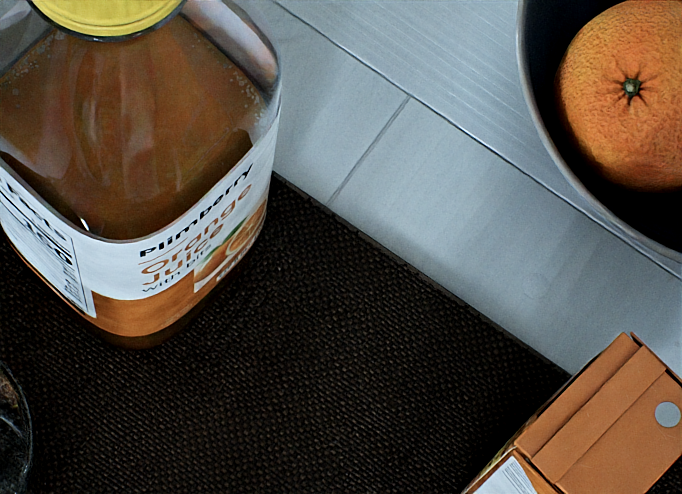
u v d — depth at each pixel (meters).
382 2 0.630
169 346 0.587
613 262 0.610
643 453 0.467
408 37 0.627
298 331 0.592
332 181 0.610
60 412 0.578
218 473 0.576
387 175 0.612
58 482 0.571
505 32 0.631
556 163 0.545
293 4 0.627
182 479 0.575
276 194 0.605
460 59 0.626
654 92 0.538
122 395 0.581
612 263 0.609
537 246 0.609
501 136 0.619
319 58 0.623
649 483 0.465
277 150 0.612
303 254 0.599
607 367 0.473
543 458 0.464
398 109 0.620
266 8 0.626
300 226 0.602
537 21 0.573
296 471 0.578
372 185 0.611
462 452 0.585
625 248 0.611
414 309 0.597
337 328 0.593
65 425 0.577
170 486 0.574
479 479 0.524
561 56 0.594
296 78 0.620
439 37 0.628
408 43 0.627
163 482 0.574
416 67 0.624
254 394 0.584
